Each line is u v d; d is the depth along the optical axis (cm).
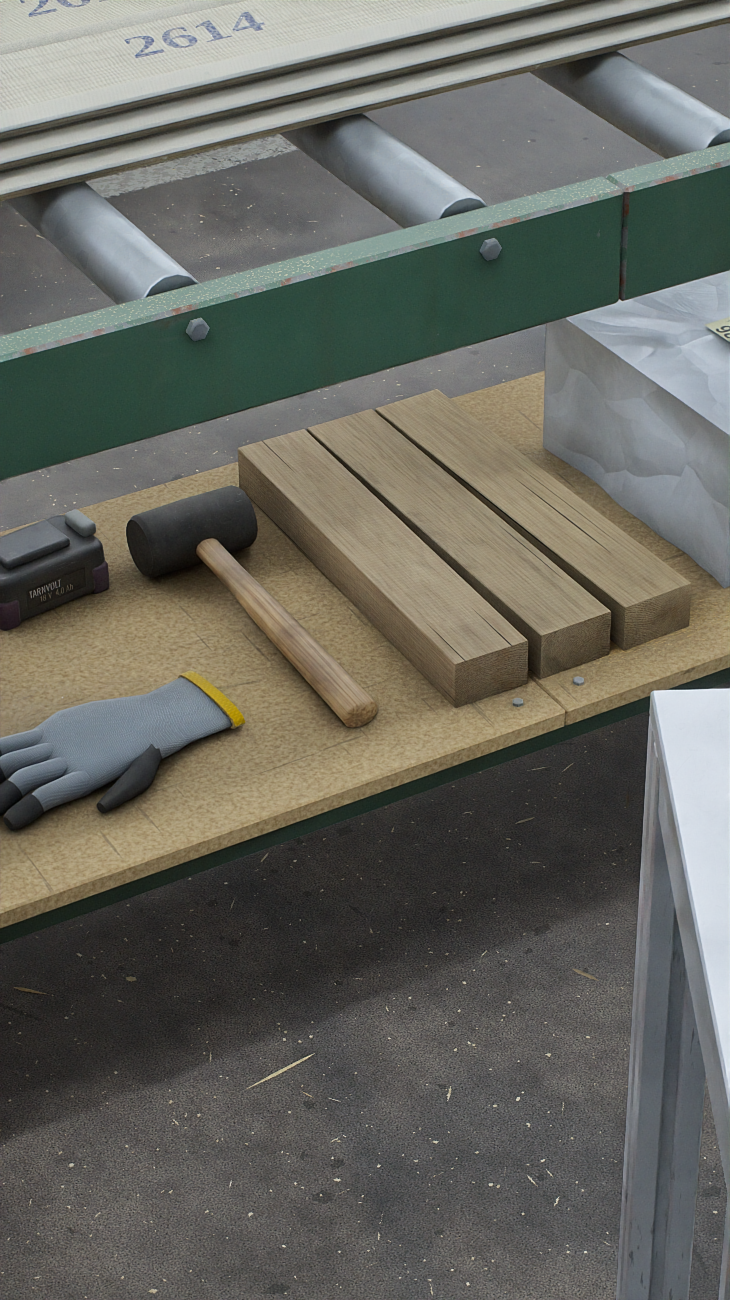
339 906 257.9
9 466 185.2
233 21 206.6
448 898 258.7
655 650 238.8
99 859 216.4
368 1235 224.3
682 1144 166.8
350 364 195.4
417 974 250.1
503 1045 242.4
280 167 389.0
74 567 244.1
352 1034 243.7
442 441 259.2
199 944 253.8
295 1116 235.5
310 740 228.8
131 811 221.3
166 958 252.2
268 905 258.2
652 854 154.3
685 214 204.2
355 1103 236.7
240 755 227.2
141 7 209.0
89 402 185.9
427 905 257.9
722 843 141.6
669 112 210.4
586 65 218.4
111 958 252.3
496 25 211.4
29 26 206.2
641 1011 161.0
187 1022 245.2
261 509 257.7
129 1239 224.2
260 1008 246.6
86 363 184.2
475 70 211.6
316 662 233.1
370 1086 238.4
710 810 143.9
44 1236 224.6
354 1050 242.0
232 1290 219.7
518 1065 240.3
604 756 276.4
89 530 245.9
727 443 239.4
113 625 242.8
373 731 229.7
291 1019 245.4
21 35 204.8
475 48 210.2
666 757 147.6
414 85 209.4
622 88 214.8
